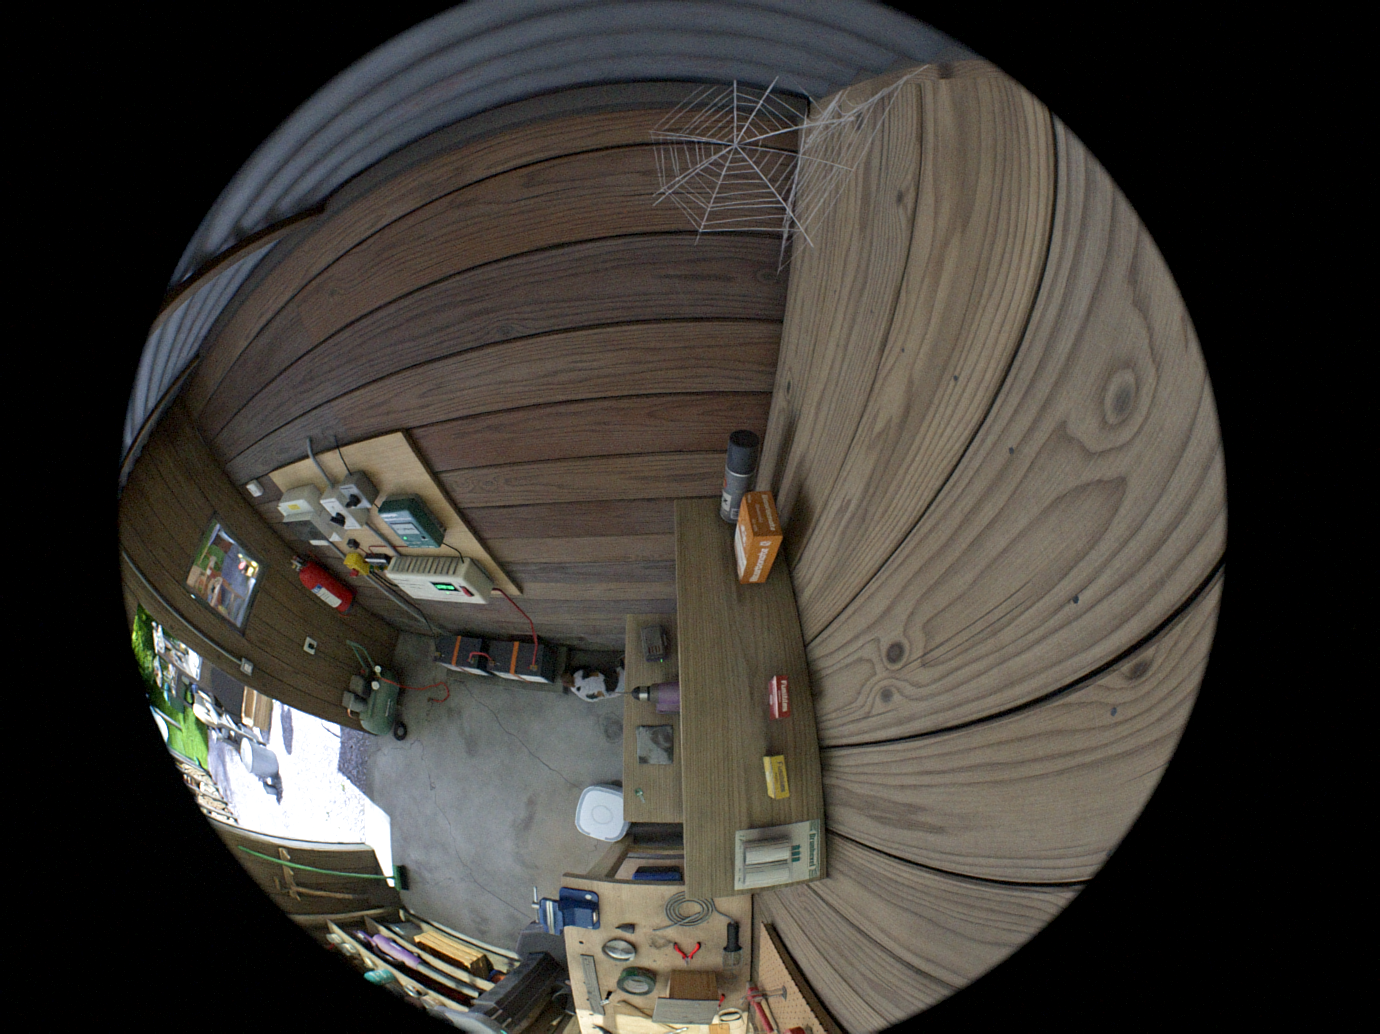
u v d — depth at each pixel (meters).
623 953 0.398
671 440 0.716
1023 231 0.060
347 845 0.659
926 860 0.114
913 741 0.195
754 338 0.531
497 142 0.228
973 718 0.137
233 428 0.445
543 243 0.383
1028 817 0.053
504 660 1.582
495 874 0.991
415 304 0.415
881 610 0.278
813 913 0.232
